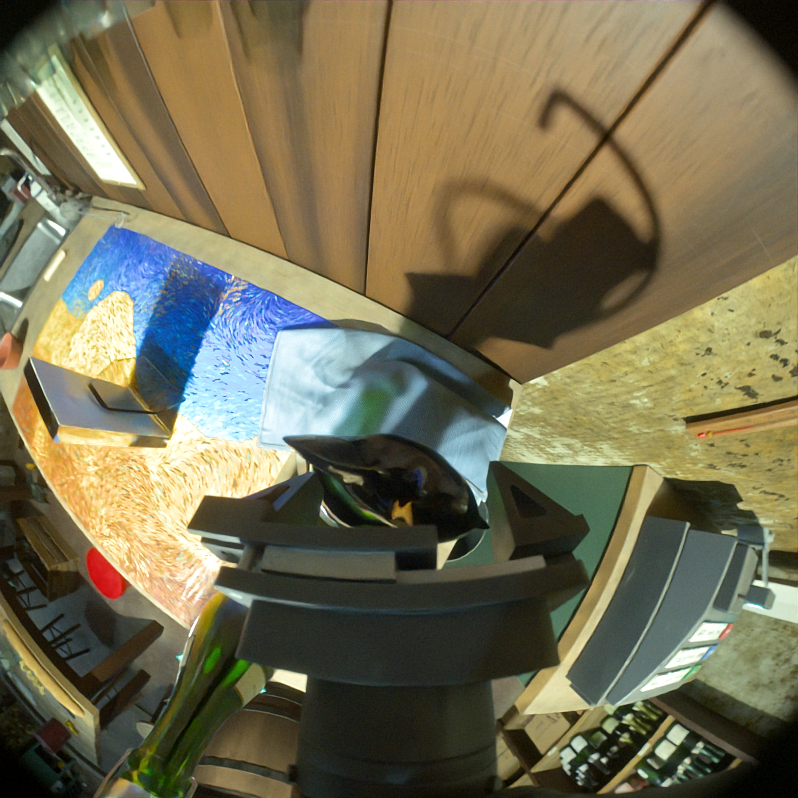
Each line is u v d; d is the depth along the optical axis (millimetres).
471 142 124
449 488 108
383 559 66
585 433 446
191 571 277
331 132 151
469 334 344
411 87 100
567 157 101
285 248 355
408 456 134
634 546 355
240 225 335
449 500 105
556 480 670
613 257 140
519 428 613
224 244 371
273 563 66
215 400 326
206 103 131
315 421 274
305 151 176
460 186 161
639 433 335
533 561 62
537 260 186
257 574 61
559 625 377
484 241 199
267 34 69
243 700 94
